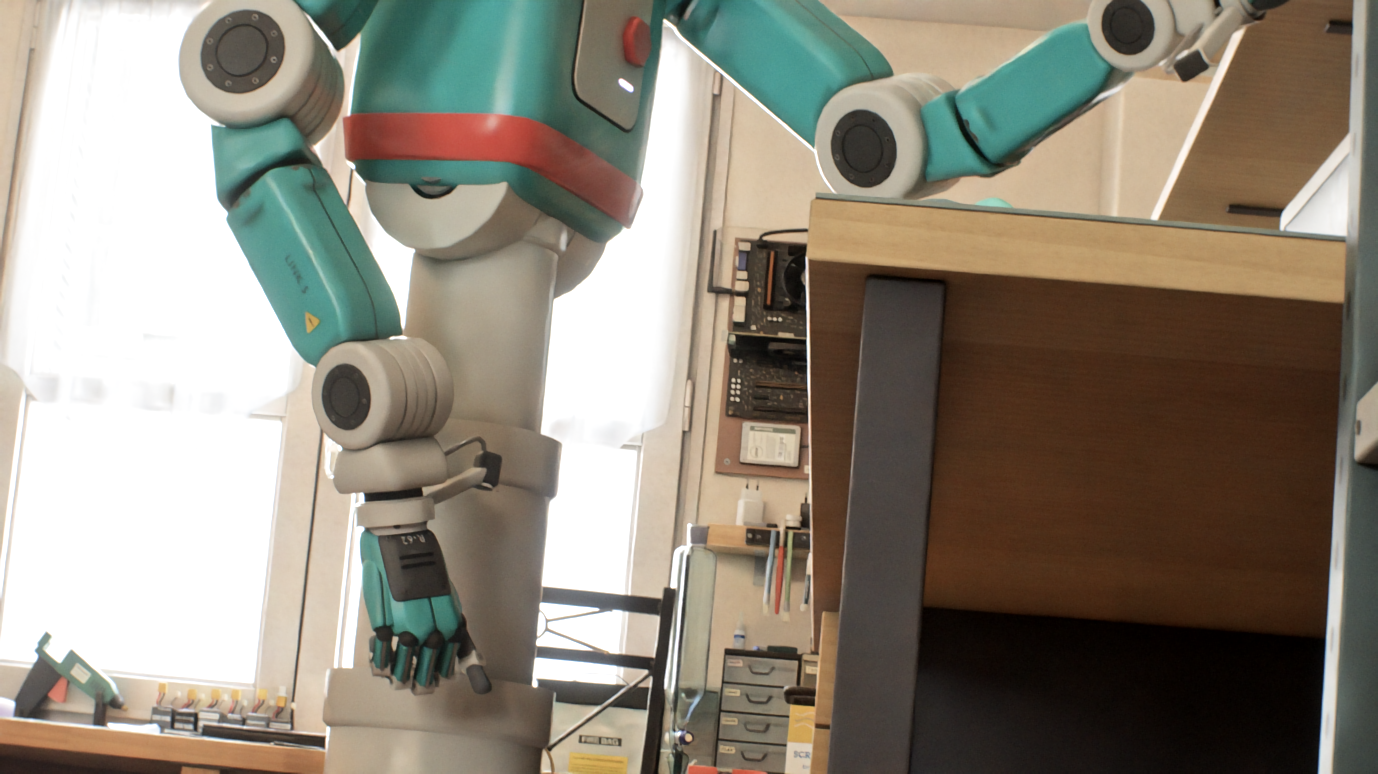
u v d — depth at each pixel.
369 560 1.545
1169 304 1.411
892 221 1.391
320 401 1.548
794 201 4.927
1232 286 1.377
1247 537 2.131
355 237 1.580
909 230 1.390
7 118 5.024
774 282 4.854
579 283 1.789
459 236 1.672
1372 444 1.227
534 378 1.708
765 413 4.840
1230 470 1.856
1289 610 2.529
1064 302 1.429
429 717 1.626
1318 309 1.391
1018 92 1.748
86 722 4.820
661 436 4.840
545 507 1.702
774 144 4.946
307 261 1.552
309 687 4.791
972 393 1.681
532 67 1.662
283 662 4.801
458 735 1.631
